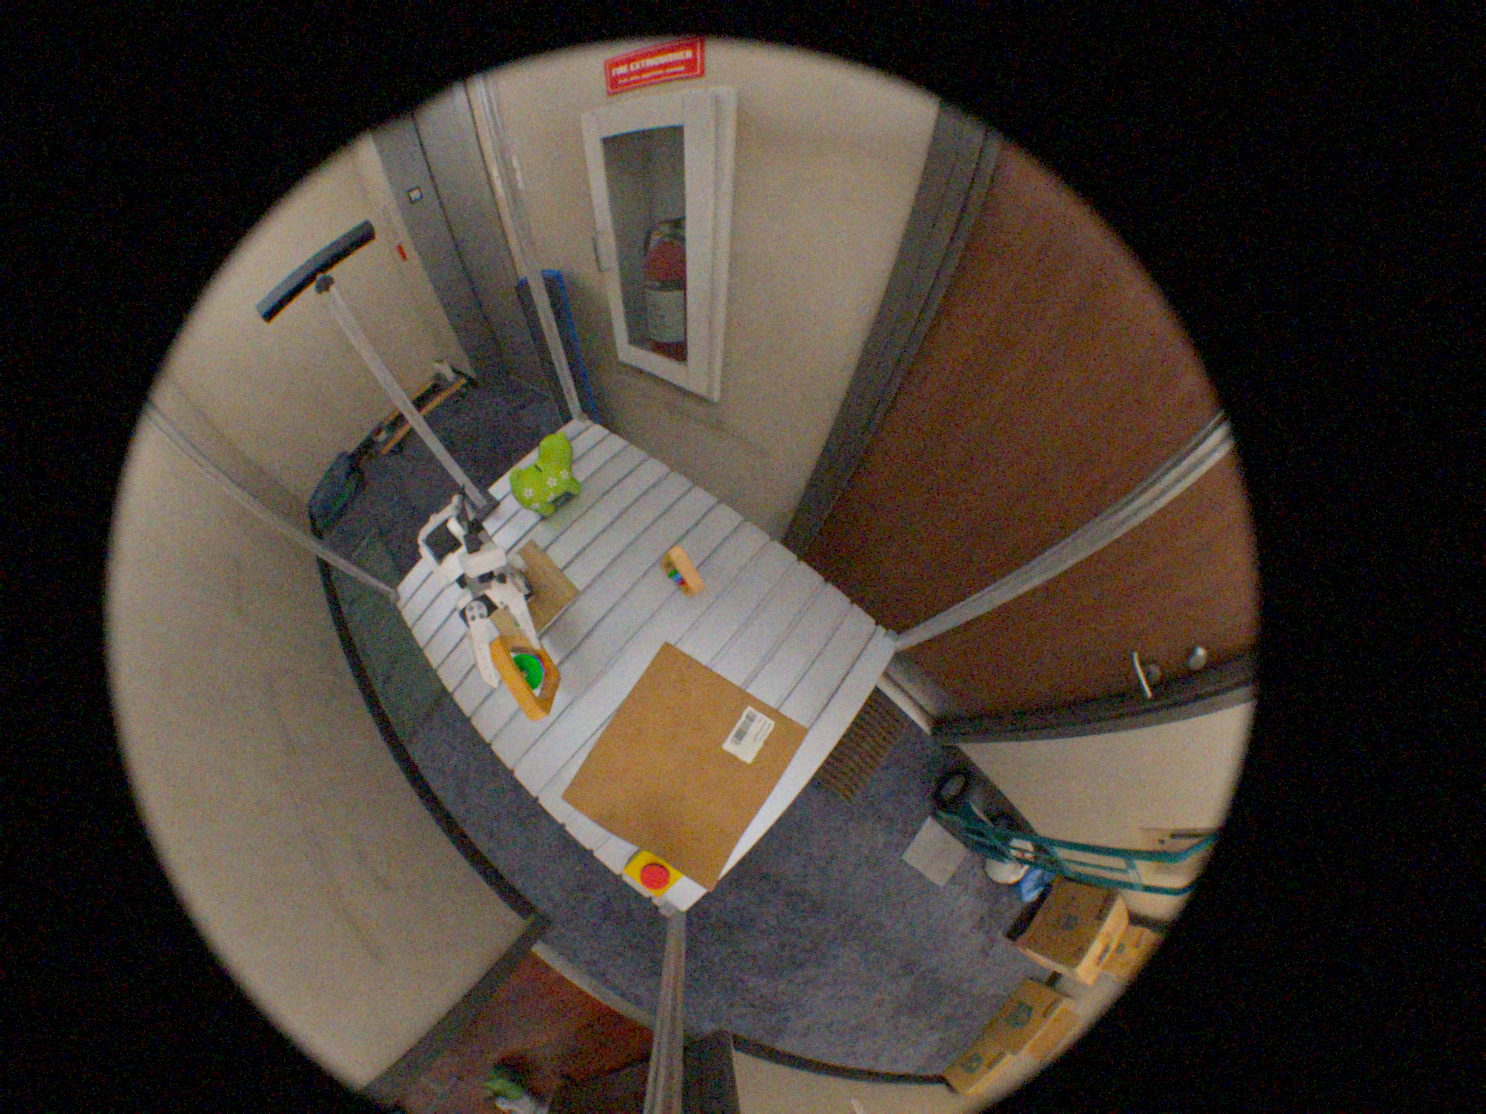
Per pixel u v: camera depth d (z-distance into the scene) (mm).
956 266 199
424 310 1294
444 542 297
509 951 673
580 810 456
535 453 689
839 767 1133
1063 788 601
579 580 591
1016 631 584
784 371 548
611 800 467
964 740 960
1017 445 343
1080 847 331
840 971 841
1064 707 531
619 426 1149
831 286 339
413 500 1564
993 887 877
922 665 1000
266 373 655
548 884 1010
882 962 831
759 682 534
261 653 625
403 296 1140
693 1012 803
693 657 548
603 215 366
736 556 599
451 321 1238
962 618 364
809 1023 738
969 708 923
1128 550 238
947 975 729
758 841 1067
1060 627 459
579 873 1031
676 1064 117
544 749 505
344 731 874
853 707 517
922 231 170
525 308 620
